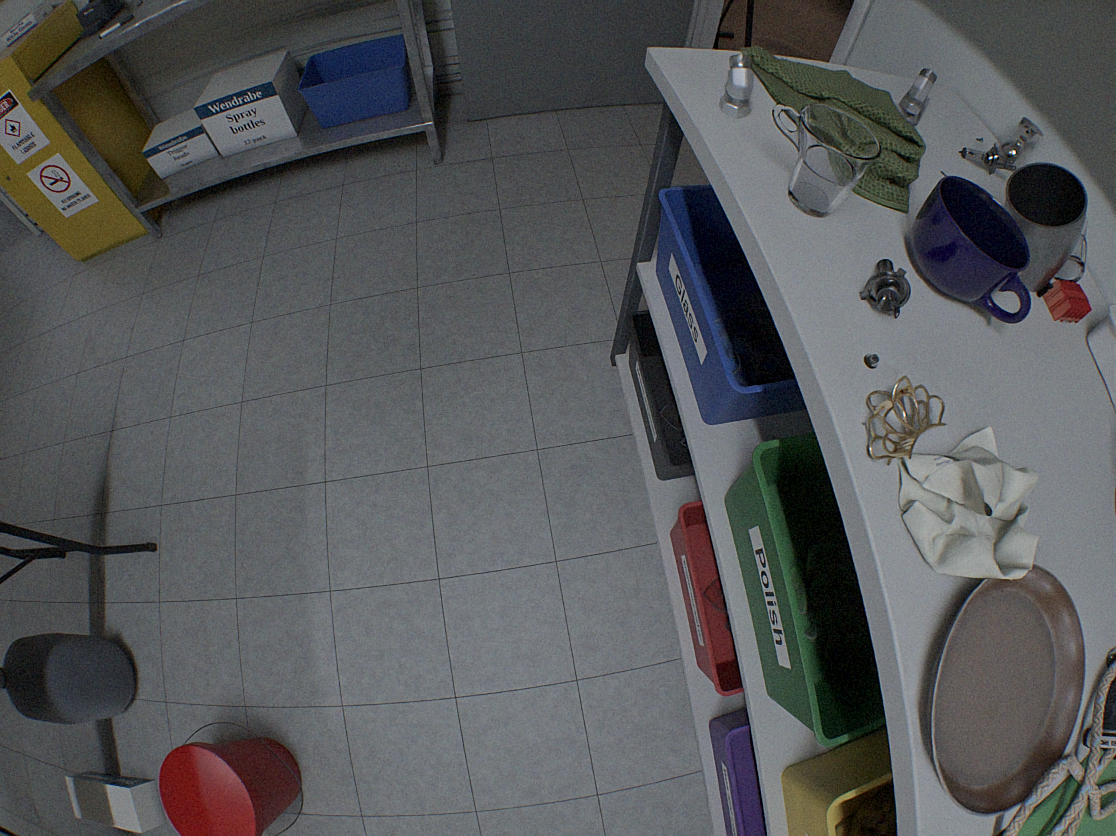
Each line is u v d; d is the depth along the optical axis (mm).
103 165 1181
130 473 1229
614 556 1179
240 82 1274
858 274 398
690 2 1389
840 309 382
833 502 760
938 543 305
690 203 784
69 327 1445
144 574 1118
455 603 1133
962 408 350
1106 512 311
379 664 1072
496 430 1296
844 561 690
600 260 1508
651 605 1135
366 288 1467
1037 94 418
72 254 1492
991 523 305
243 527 1184
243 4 1200
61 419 1293
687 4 1397
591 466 1263
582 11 1394
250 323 1424
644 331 1185
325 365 1365
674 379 844
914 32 607
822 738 458
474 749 1004
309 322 1422
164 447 1263
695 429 811
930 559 294
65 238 1399
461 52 1471
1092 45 275
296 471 1246
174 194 1429
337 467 1253
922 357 367
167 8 785
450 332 1406
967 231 388
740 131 470
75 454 1245
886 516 316
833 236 415
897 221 430
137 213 1431
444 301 1446
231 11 1206
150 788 857
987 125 544
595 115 1806
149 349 1394
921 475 312
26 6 673
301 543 1175
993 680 261
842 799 427
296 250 1534
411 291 1461
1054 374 368
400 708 1034
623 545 1189
